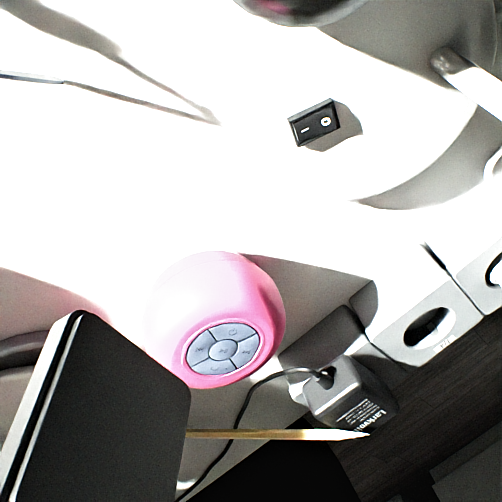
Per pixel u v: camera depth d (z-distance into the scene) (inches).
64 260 12.78
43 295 13.21
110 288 13.67
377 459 90.30
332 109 11.29
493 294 15.78
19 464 3.17
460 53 11.50
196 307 12.08
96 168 11.60
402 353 16.25
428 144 12.79
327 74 10.89
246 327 12.71
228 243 13.88
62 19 9.64
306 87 10.96
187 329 12.22
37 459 3.18
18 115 10.45
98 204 12.14
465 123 12.76
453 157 14.29
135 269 13.54
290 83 10.84
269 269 14.83
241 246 14.06
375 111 11.68
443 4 10.71
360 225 14.81
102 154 11.45
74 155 11.28
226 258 12.97
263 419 19.14
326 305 16.40
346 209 14.32
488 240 14.44
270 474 44.04
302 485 42.97
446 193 15.01
